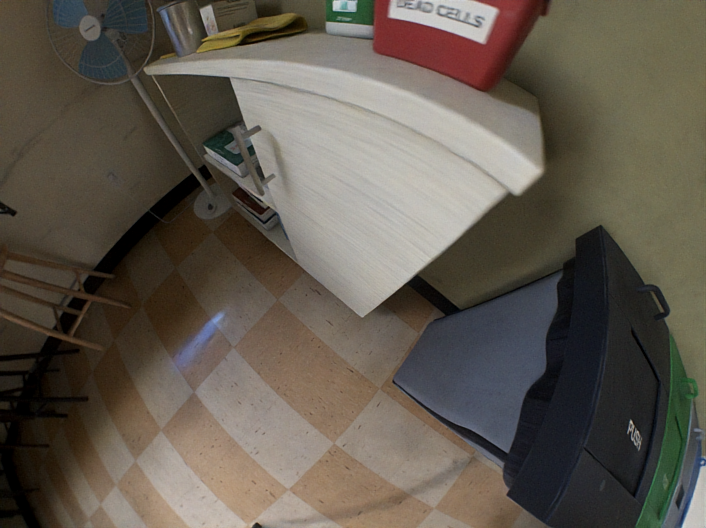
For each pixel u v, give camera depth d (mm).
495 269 454
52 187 380
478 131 78
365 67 104
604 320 117
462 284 606
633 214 126
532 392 163
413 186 152
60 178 397
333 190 239
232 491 511
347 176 200
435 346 579
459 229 150
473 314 486
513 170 79
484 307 452
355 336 781
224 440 598
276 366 727
